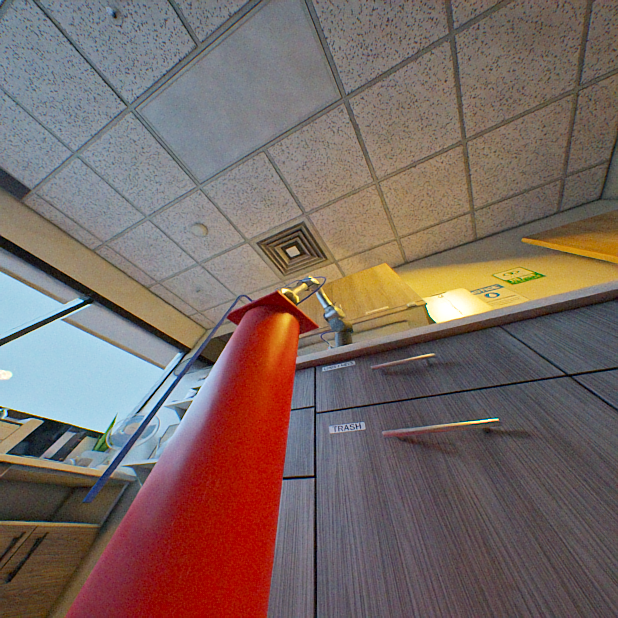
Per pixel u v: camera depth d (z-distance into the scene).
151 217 1.860
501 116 1.359
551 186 1.624
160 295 2.474
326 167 1.570
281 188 1.673
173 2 1.096
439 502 0.286
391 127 1.408
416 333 0.523
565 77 1.239
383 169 1.571
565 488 0.254
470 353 0.451
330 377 0.555
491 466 0.295
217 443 0.217
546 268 1.288
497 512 0.259
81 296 1.885
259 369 0.315
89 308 1.893
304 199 1.725
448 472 0.308
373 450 0.371
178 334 2.475
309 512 0.334
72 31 1.162
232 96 1.329
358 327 1.205
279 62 1.229
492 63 1.208
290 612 0.259
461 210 1.757
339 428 0.429
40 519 1.071
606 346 0.360
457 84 1.273
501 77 1.244
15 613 0.759
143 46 1.193
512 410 0.338
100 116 1.402
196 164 1.582
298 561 0.293
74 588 0.860
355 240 1.958
